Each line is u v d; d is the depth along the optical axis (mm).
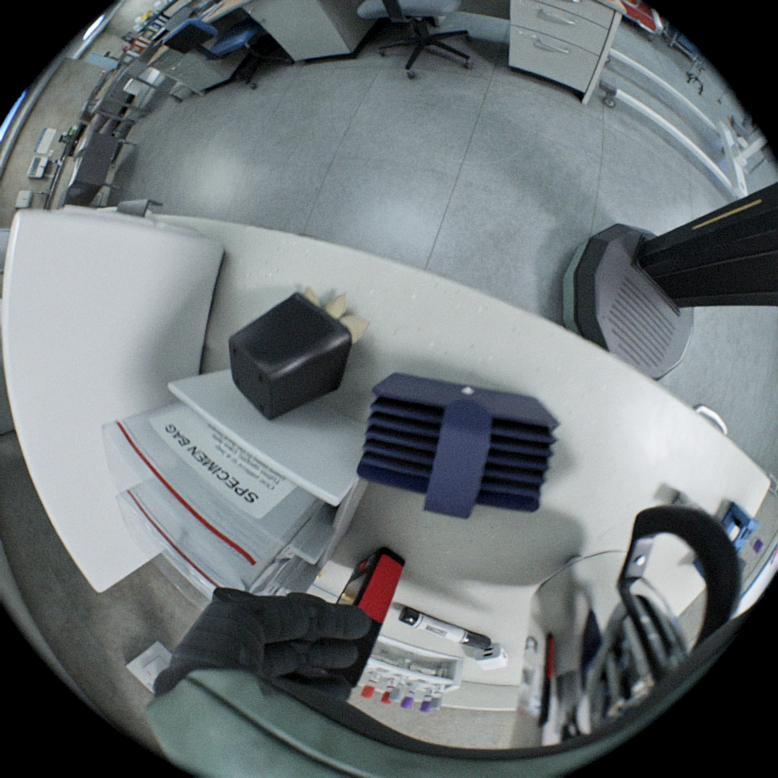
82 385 130
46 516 182
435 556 225
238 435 148
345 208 1111
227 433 148
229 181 1281
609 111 631
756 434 470
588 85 543
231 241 243
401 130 981
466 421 130
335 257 213
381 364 214
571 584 125
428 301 198
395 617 254
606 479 171
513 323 182
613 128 657
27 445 75
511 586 206
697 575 114
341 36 742
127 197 1721
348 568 258
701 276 339
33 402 82
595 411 170
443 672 220
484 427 126
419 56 860
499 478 139
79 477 130
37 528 143
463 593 222
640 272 588
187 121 1370
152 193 1551
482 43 735
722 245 205
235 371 172
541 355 179
